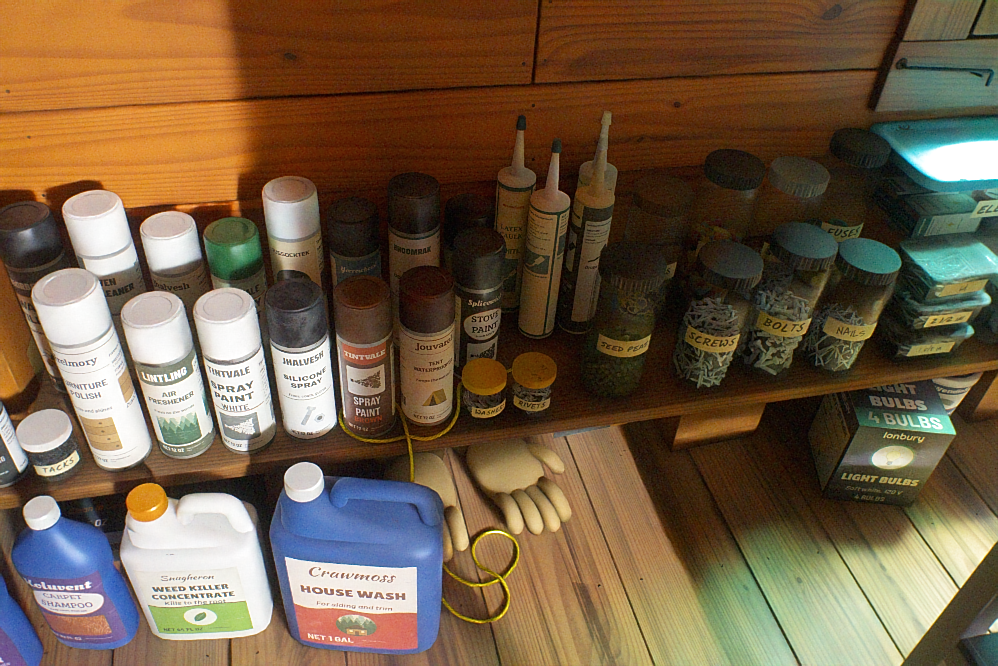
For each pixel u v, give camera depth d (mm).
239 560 929
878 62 1155
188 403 931
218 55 942
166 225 985
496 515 1197
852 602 1118
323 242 1140
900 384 1210
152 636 1028
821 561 1166
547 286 1115
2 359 943
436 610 990
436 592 963
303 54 964
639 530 1190
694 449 1313
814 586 1134
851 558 1172
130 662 1001
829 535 1201
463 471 1255
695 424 1274
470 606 1085
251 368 912
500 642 1049
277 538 895
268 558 1122
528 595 1102
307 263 1017
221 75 958
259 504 1188
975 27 1132
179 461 975
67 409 1026
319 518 890
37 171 981
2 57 890
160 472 961
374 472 1244
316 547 888
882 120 1223
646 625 1077
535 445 1254
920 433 1144
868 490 1230
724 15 1055
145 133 982
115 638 994
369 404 982
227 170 1038
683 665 1038
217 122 994
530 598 1099
